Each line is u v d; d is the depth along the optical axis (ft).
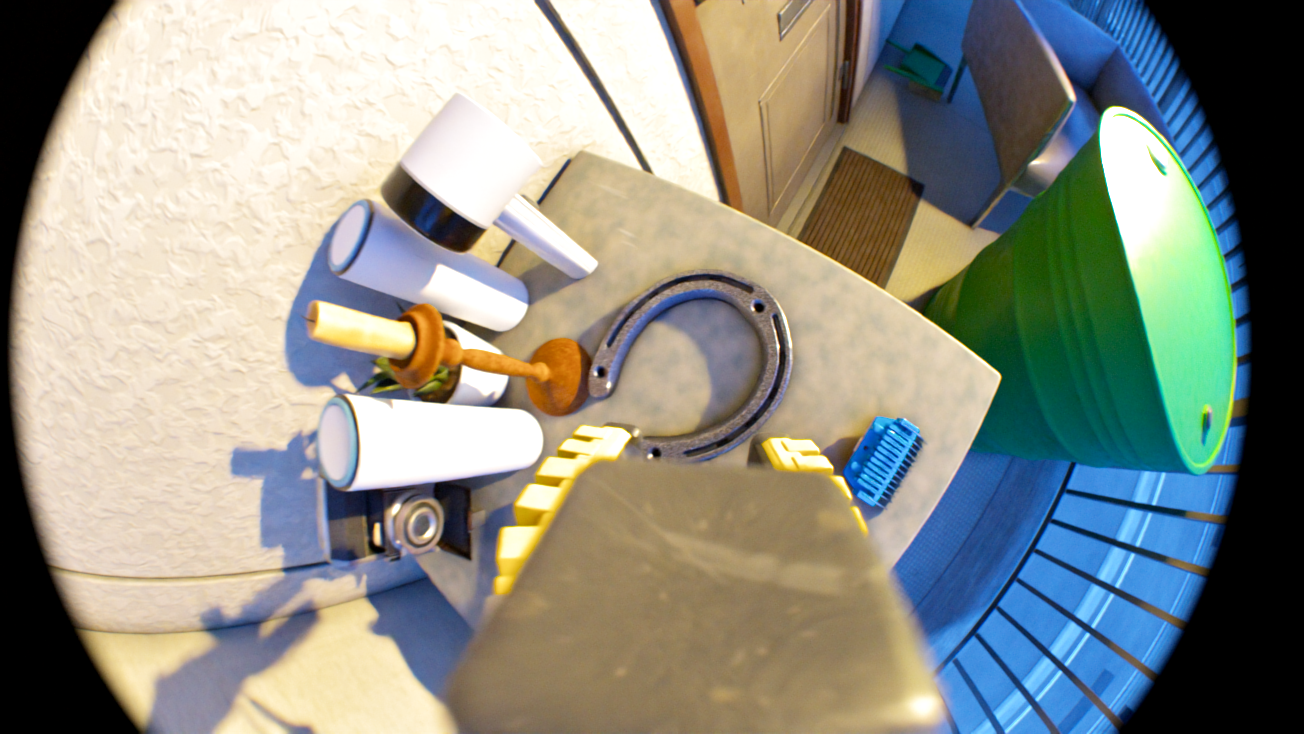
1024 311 1.346
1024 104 1.506
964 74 3.145
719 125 1.547
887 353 0.679
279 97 0.376
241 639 0.603
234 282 0.476
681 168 1.604
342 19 0.373
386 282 0.619
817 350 0.735
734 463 0.757
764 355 0.753
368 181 0.642
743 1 1.254
